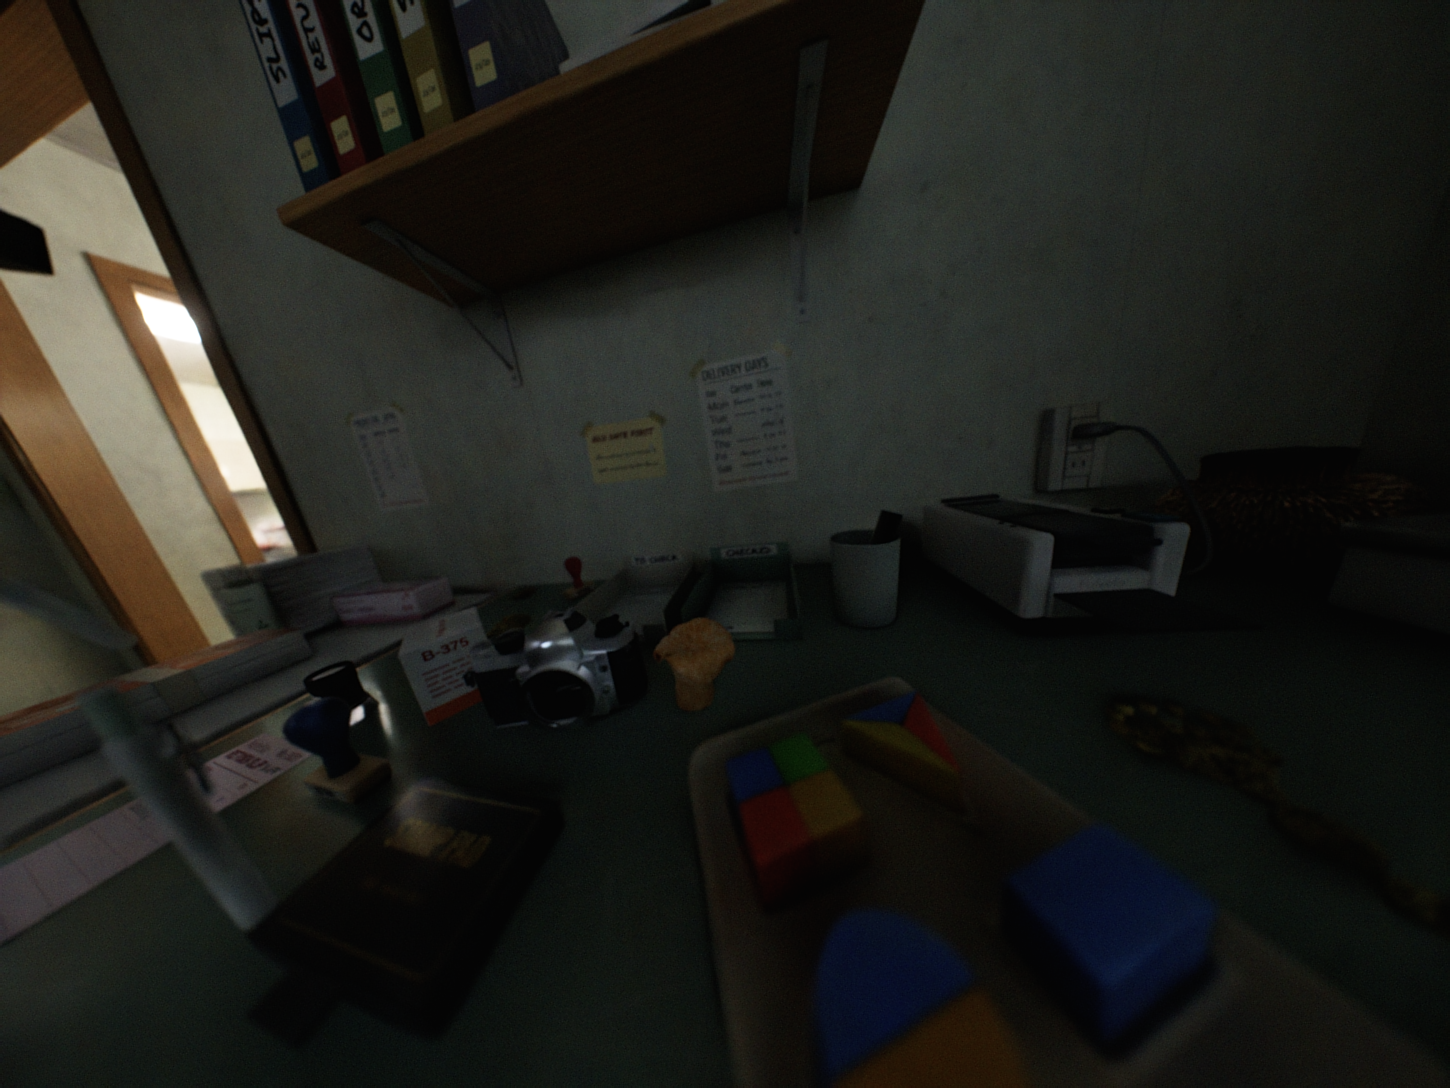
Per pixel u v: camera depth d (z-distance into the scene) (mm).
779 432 500
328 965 116
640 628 383
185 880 168
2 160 728
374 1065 103
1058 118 357
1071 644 256
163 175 564
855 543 365
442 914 127
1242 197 347
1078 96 349
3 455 877
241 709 330
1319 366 372
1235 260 362
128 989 128
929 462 476
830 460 500
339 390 621
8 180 940
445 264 430
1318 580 289
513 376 547
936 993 80
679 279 469
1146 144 350
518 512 623
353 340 587
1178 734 170
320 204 324
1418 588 202
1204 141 341
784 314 458
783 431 498
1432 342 334
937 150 382
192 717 327
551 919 134
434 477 636
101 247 1079
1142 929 84
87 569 935
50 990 130
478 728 257
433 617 535
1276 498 287
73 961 139
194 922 148
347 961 117
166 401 1178
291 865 169
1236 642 231
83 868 180
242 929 144
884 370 455
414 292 542
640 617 415
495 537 648
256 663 396
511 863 143
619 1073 96
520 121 278
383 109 303
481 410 579
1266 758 152
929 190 394
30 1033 118
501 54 279
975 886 116
